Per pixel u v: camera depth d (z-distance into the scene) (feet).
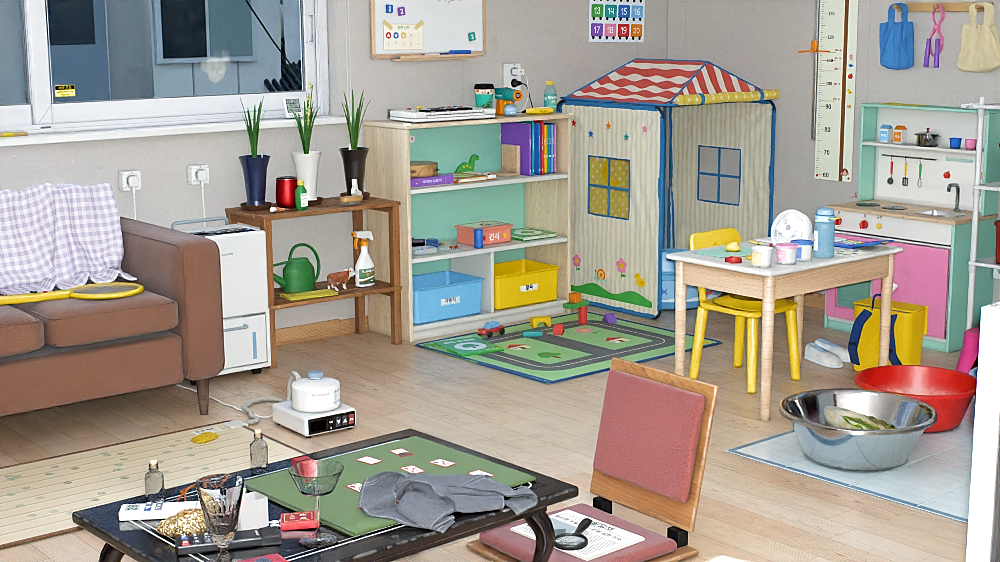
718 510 12.349
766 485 12.988
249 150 17.916
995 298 18.432
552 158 20.114
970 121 18.302
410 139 19.415
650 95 19.942
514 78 20.363
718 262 15.186
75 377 14.203
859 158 19.346
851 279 15.636
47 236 15.206
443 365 17.487
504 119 19.157
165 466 13.557
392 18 18.968
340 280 18.153
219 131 17.394
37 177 16.203
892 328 16.423
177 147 17.273
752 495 12.724
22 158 16.058
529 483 10.109
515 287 19.843
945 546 11.468
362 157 18.356
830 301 19.201
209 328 15.026
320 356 17.984
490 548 11.357
